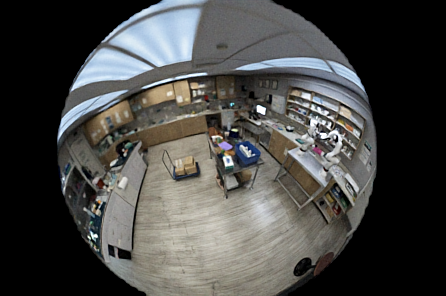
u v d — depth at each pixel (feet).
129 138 11.262
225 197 6.466
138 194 6.630
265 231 4.273
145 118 12.292
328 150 4.459
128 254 2.277
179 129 13.128
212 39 1.822
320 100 3.827
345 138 2.741
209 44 2.183
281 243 3.388
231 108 14.146
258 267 2.560
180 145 12.560
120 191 4.411
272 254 3.006
